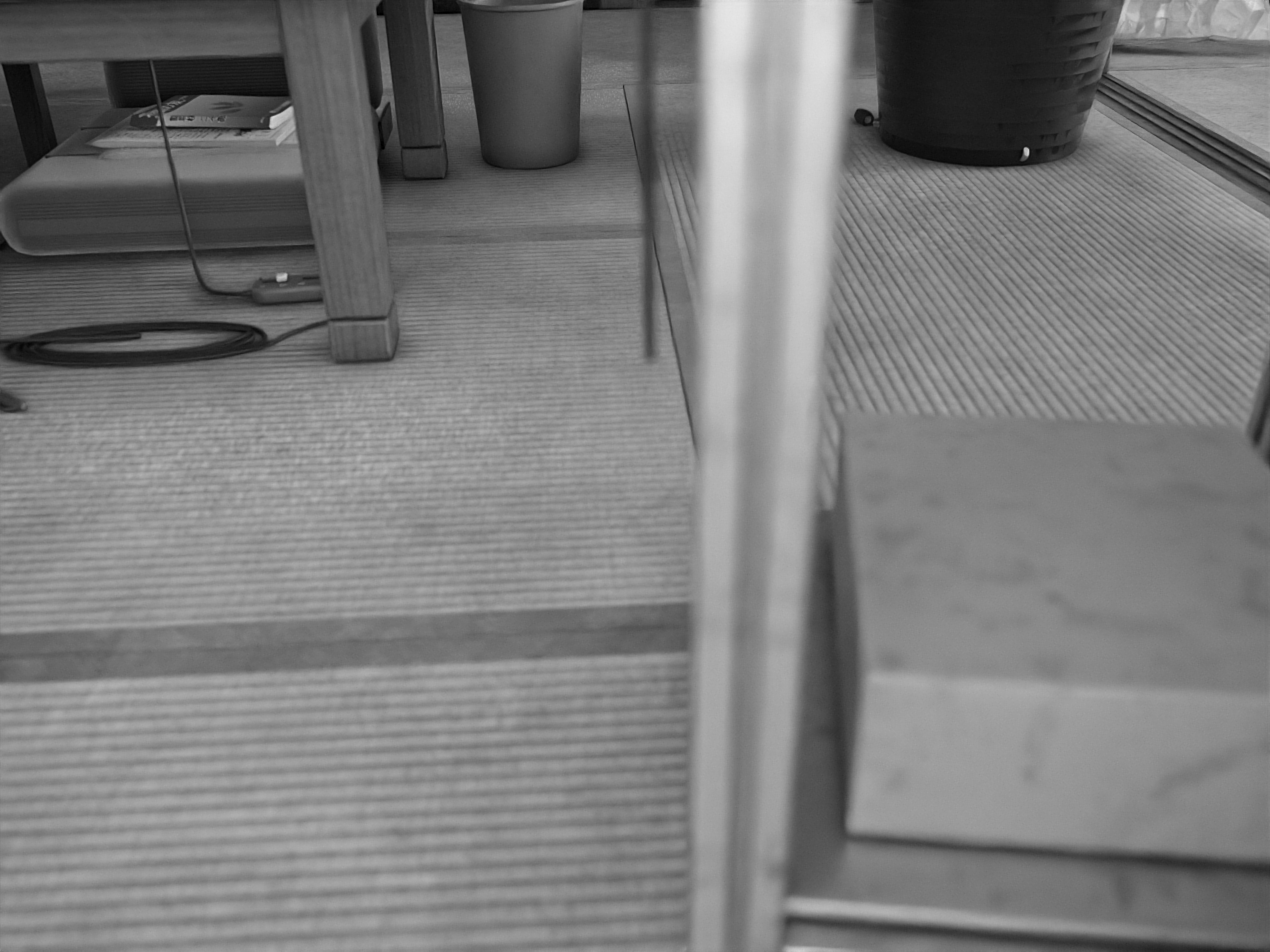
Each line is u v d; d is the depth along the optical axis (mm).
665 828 774
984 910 535
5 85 2702
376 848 763
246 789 810
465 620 966
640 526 1083
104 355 1410
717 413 392
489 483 1153
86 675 915
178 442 1235
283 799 801
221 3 1197
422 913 719
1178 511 631
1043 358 1374
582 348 1419
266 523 1098
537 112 2004
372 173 1302
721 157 348
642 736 848
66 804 801
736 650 444
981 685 517
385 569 1031
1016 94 1947
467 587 1006
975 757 539
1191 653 531
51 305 1564
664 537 1067
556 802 795
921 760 543
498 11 1908
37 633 961
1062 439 700
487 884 737
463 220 1833
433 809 791
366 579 1019
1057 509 635
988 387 1312
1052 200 1868
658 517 1096
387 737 851
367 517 1104
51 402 1319
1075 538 611
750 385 393
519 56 1948
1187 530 615
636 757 830
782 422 391
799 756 620
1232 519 623
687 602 982
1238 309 1486
